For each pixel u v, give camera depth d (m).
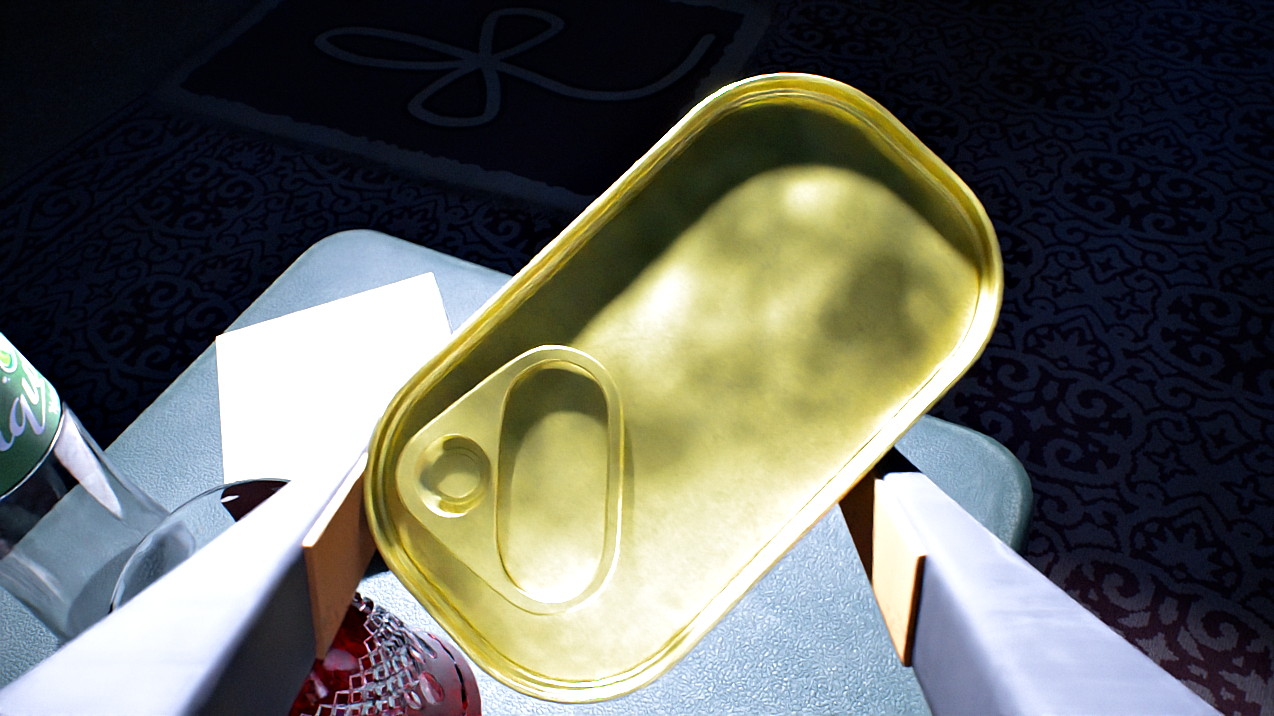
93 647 0.091
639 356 0.139
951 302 0.140
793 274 0.141
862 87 1.319
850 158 0.143
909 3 1.446
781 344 0.139
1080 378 0.967
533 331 0.140
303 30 1.541
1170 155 1.173
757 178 0.143
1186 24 1.348
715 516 0.136
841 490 0.133
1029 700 0.087
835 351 0.139
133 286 1.184
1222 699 0.754
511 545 0.135
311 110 1.390
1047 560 0.843
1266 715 0.743
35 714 0.082
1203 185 1.134
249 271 1.183
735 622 0.395
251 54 1.506
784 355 0.139
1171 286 1.036
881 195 0.142
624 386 0.139
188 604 0.099
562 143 1.287
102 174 1.342
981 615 0.100
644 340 0.140
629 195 0.143
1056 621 0.099
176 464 0.477
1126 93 1.259
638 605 0.134
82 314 1.159
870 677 0.379
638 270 0.141
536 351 0.138
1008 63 1.325
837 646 0.387
